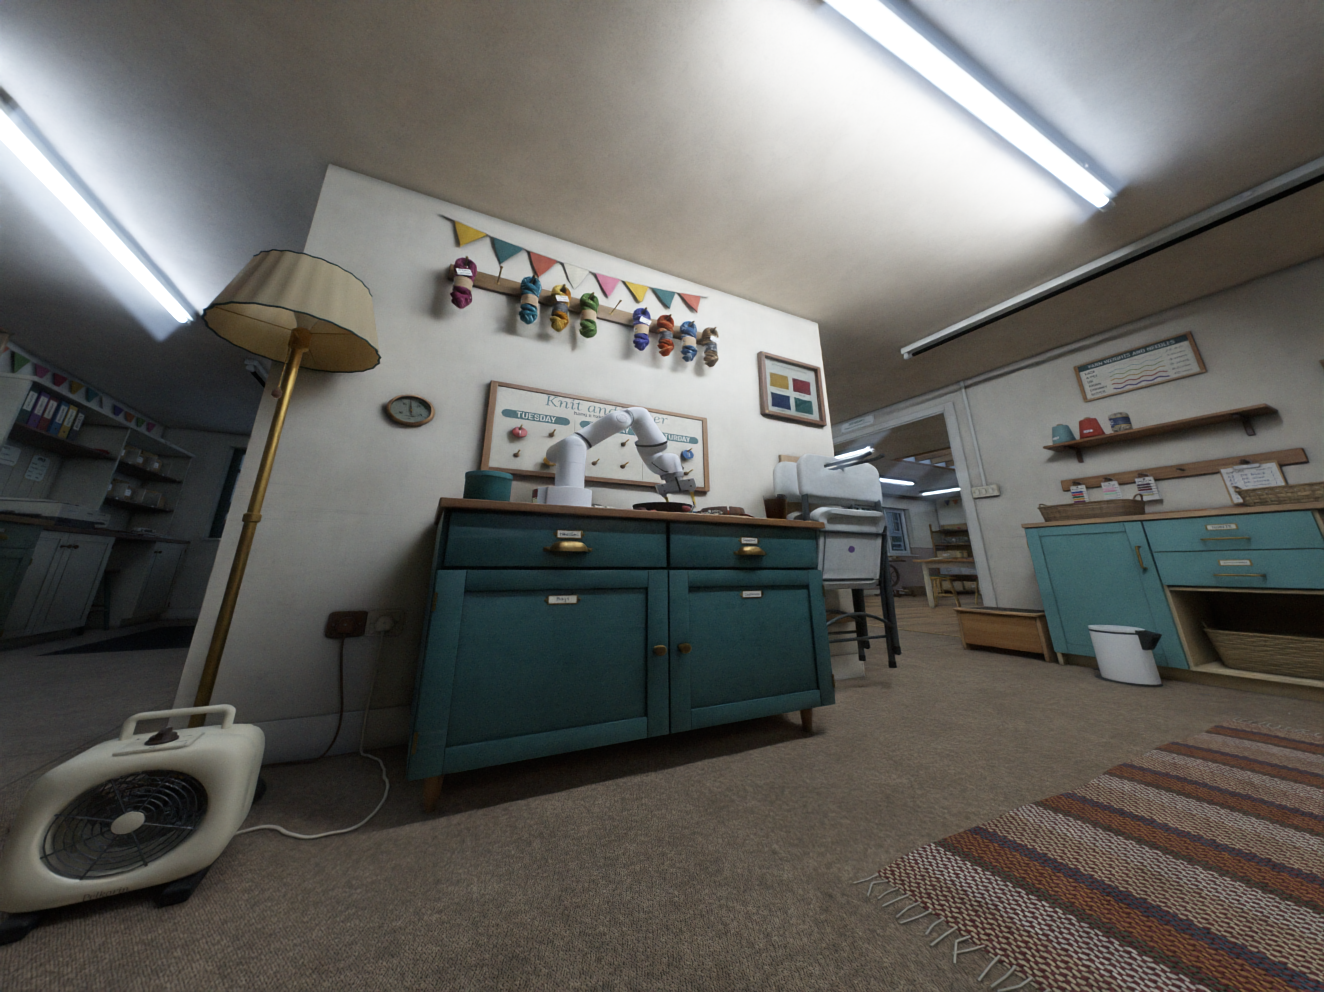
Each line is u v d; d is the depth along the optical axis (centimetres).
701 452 181.7
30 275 204.3
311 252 137.6
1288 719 136.2
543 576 98.1
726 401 197.7
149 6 106.2
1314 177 145.6
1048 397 269.2
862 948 53.7
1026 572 267.2
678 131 136.3
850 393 339.4
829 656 127.5
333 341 130.0
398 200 154.6
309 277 105.2
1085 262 194.0
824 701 122.6
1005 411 288.9
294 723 107.0
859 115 131.4
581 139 138.9
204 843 63.8
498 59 117.1
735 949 53.5
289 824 79.3
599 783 94.7
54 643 267.0
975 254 189.2
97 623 331.2
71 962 51.5
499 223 170.2
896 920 57.9
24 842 57.1
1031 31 110.7
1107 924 56.9
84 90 125.0
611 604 104.0
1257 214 167.6
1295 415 190.2
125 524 385.4
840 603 196.0
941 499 924.1
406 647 121.6
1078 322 241.1
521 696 90.7
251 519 98.5
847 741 118.0
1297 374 191.2
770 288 212.5
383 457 131.4
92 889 58.5
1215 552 175.4
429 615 88.3
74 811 63.7
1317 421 185.3
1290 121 132.8
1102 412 246.2
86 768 60.9
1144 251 182.2
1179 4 105.4
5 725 128.5
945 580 882.5
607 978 49.7
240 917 58.2
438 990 48.2
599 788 92.5
